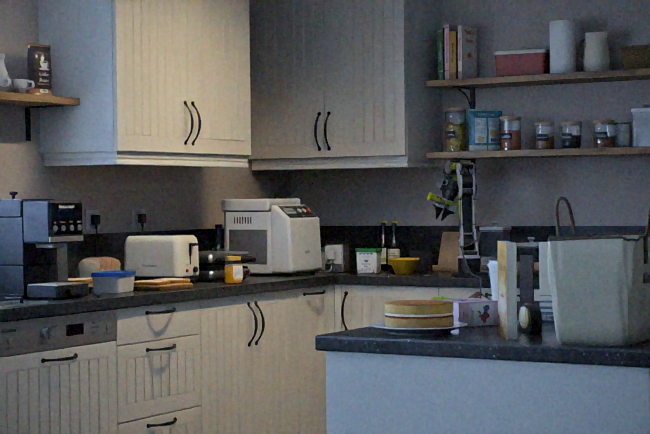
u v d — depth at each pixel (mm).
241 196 6804
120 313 5075
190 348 5431
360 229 6946
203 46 5896
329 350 3550
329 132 6608
